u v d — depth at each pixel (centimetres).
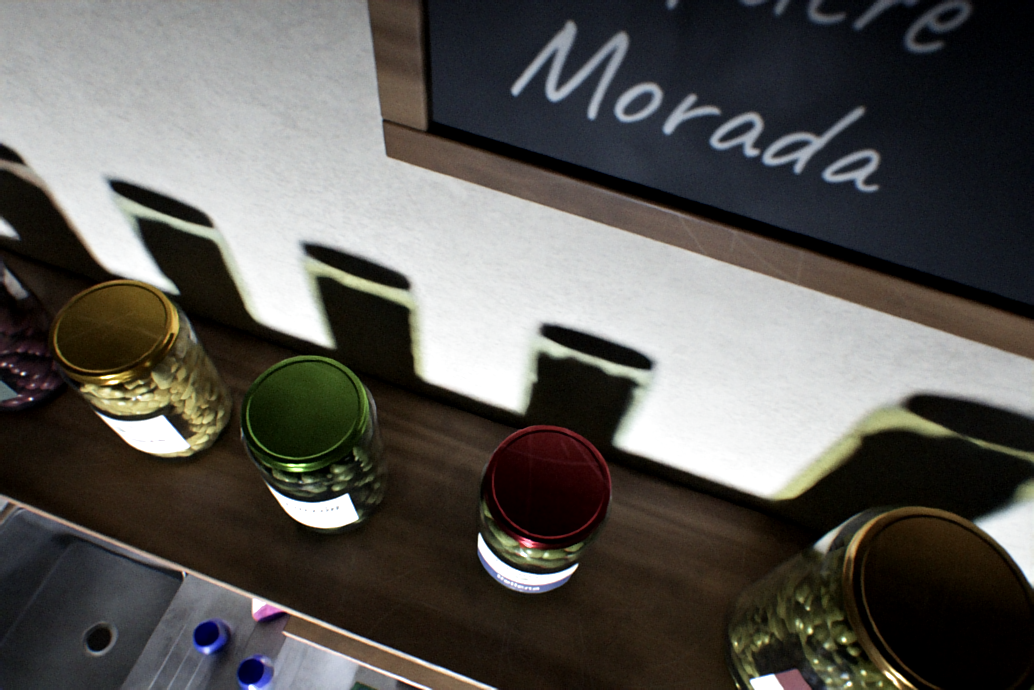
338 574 63.9
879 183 33.2
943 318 37.7
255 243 60.3
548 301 53.0
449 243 51.1
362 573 64.1
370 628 61.7
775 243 37.4
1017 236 33.1
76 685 145.9
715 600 65.4
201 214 59.3
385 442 71.0
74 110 52.9
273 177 51.5
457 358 65.4
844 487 61.3
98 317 56.0
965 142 30.1
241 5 39.1
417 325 62.7
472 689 90.3
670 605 64.8
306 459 51.1
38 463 66.9
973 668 41.5
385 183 47.9
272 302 68.6
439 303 58.4
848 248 37.2
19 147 60.2
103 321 55.8
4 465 66.5
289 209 54.3
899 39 27.5
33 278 77.8
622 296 49.5
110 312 56.3
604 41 32.0
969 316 37.0
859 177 33.3
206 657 130.6
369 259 56.4
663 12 29.9
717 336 49.6
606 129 36.1
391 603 62.9
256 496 67.0
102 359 54.1
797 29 28.6
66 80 50.1
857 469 58.1
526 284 52.1
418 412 73.1
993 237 33.6
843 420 52.9
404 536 66.2
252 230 58.7
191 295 73.6
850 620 43.3
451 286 55.7
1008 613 43.4
